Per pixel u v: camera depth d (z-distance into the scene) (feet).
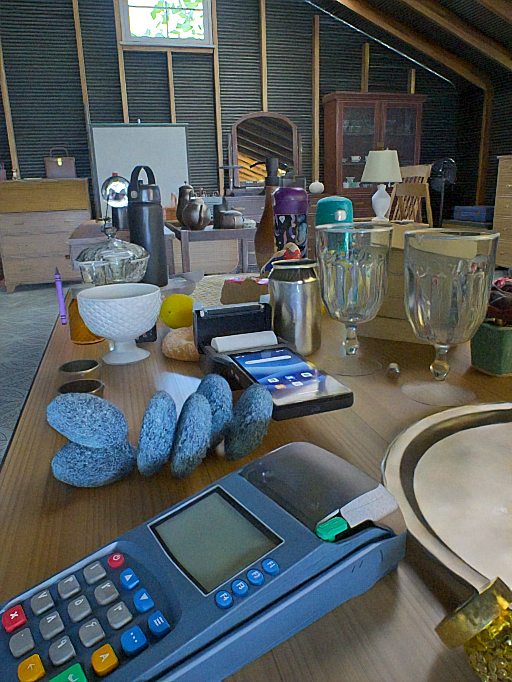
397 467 1.189
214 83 17.622
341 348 2.188
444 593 0.878
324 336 2.364
